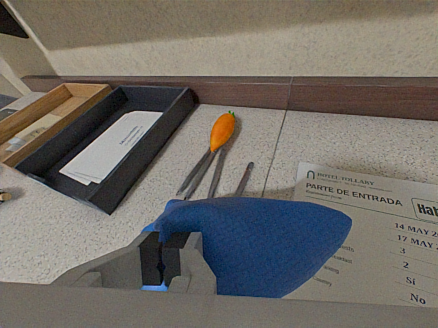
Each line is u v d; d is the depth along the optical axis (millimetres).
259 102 419
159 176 348
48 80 719
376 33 284
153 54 475
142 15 409
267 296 74
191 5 355
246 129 387
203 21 368
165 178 342
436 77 290
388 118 332
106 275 66
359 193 252
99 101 494
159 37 432
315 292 193
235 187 300
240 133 383
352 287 190
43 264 277
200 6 351
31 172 391
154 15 398
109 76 595
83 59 596
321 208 84
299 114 386
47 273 267
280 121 383
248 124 397
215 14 351
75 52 586
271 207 87
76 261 270
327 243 75
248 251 77
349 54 316
